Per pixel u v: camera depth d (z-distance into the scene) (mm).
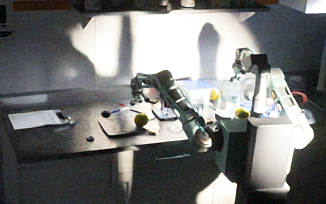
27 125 3041
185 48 3596
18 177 2763
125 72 3496
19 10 3110
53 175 2833
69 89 3375
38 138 2908
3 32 3120
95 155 2883
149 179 3067
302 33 3904
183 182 3163
